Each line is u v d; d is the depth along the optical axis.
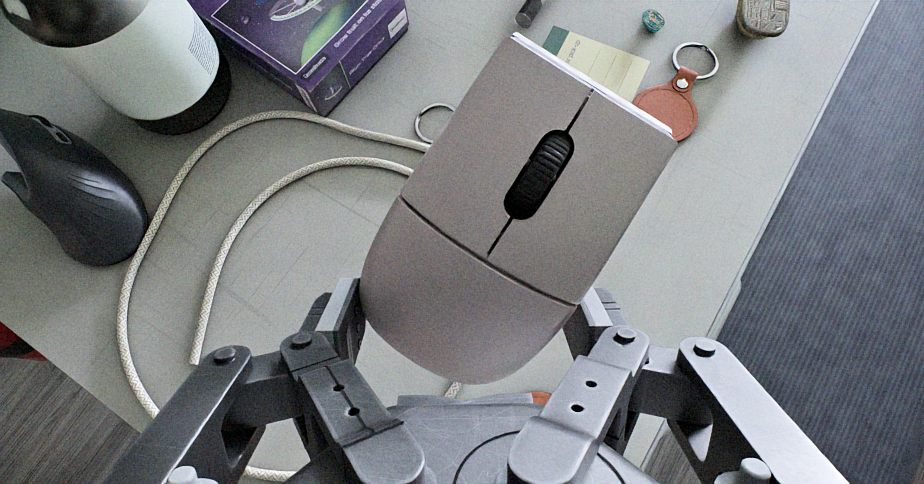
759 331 1.176
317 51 0.338
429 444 0.105
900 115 1.322
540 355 0.308
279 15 0.348
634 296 0.316
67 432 1.183
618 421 0.117
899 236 1.228
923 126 1.310
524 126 0.135
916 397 1.120
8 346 0.622
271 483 0.293
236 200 0.347
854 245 1.226
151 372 0.315
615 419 0.117
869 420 1.110
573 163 0.134
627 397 0.120
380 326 0.170
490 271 0.142
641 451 0.290
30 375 1.227
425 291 0.150
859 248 1.223
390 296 0.158
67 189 0.310
